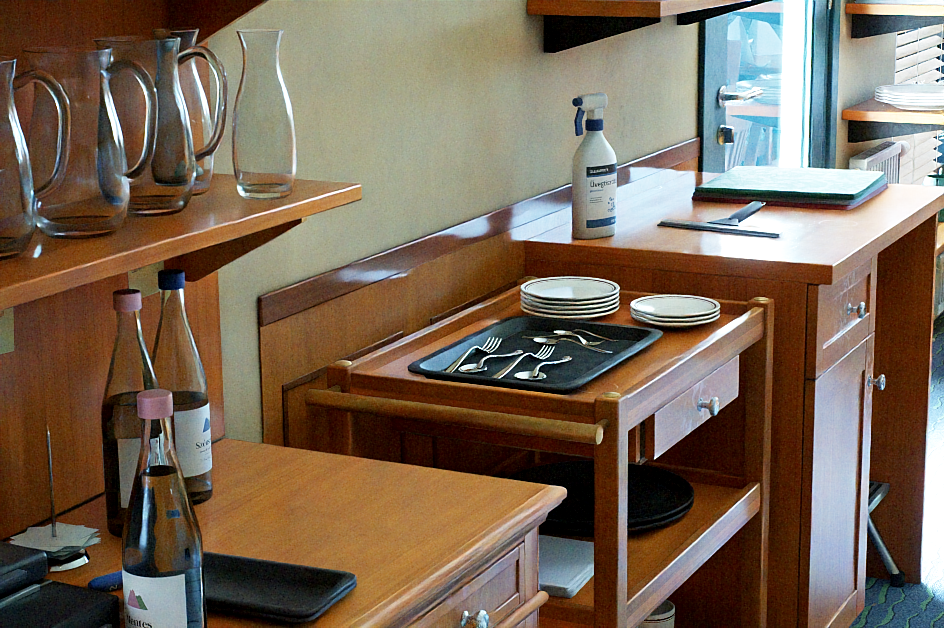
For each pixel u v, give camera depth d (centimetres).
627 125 385.3
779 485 331.1
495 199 332.1
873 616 398.7
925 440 408.6
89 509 228.7
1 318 214.1
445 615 215.3
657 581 277.9
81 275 190.1
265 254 265.9
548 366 283.6
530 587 236.0
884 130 533.5
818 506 333.3
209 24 235.1
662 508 309.1
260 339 266.2
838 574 352.9
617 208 375.7
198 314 249.7
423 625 209.6
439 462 320.9
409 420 288.2
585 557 287.5
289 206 224.6
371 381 273.6
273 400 270.8
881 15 527.0
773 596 336.1
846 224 355.3
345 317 287.3
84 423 229.8
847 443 350.0
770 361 317.1
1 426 215.9
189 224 212.1
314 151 275.4
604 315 313.1
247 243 239.5
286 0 264.8
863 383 355.6
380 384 273.0
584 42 340.7
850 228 351.2
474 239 324.3
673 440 279.2
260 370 267.3
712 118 427.3
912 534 414.5
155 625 172.7
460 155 318.2
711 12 401.5
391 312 300.5
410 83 299.9
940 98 521.5
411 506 228.3
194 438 227.4
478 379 270.5
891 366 408.6
